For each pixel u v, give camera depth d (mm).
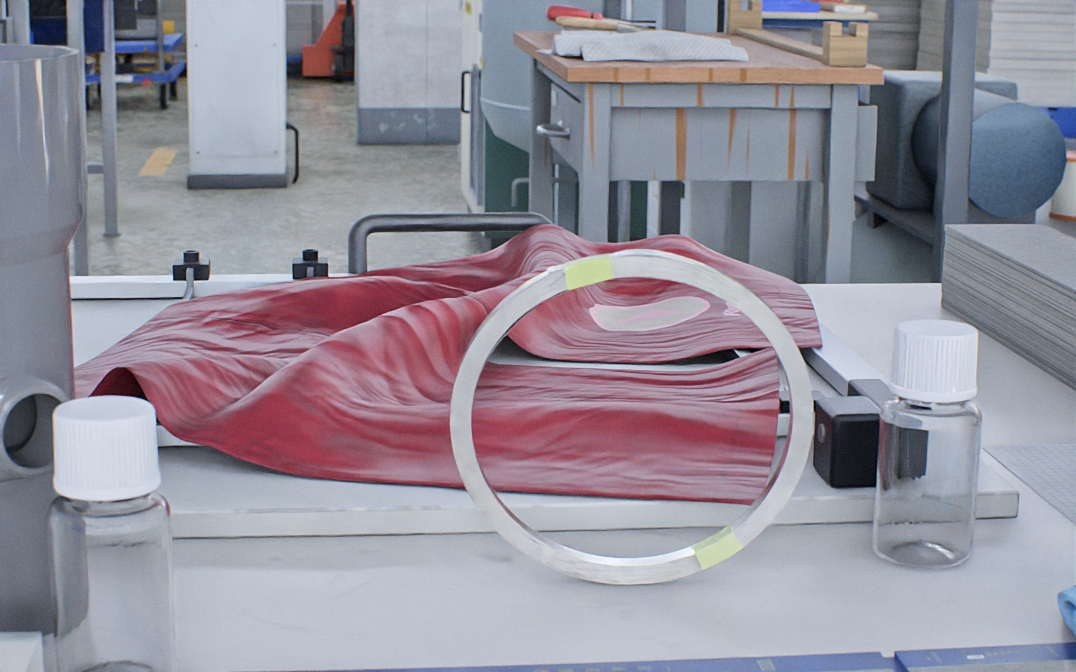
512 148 5396
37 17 5643
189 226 6189
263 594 689
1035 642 650
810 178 2933
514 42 3532
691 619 671
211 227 6173
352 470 794
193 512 745
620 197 3784
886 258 3305
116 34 9881
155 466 592
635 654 638
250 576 707
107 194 5948
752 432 837
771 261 3895
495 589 698
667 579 703
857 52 2847
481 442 821
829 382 953
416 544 746
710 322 1044
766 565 727
